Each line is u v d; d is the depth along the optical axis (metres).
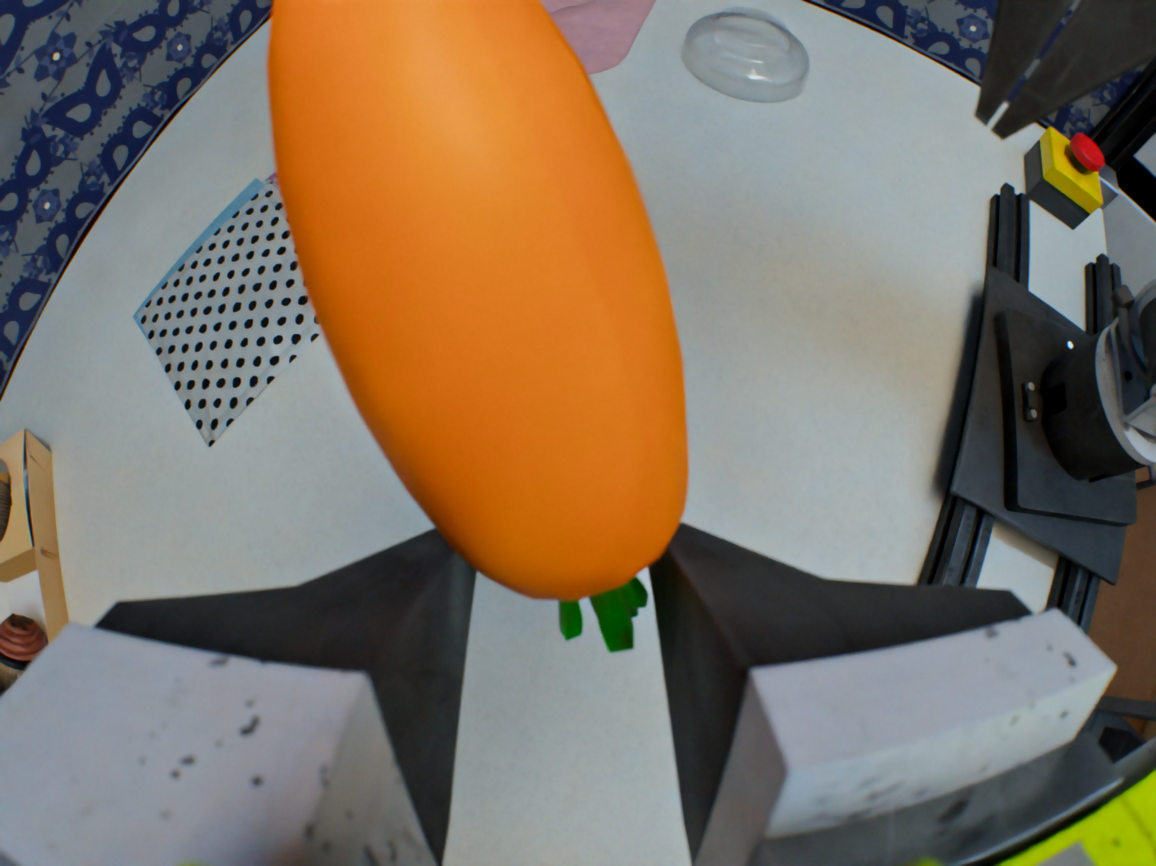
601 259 0.051
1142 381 0.220
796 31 0.453
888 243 0.383
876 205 0.392
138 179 0.438
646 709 0.307
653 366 0.059
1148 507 1.166
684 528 0.092
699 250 0.383
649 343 0.058
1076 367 0.257
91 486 0.353
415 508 0.343
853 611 0.052
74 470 0.357
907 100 0.427
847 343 0.362
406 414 0.054
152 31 0.368
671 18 0.457
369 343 0.051
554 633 0.321
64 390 0.377
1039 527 0.287
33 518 0.308
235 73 0.470
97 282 0.405
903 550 0.325
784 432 0.348
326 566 0.334
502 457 0.055
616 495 0.062
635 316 0.055
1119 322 0.215
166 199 0.425
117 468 0.356
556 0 0.456
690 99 0.423
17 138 0.291
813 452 0.344
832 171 0.401
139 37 0.360
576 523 0.062
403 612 0.056
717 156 0.406
